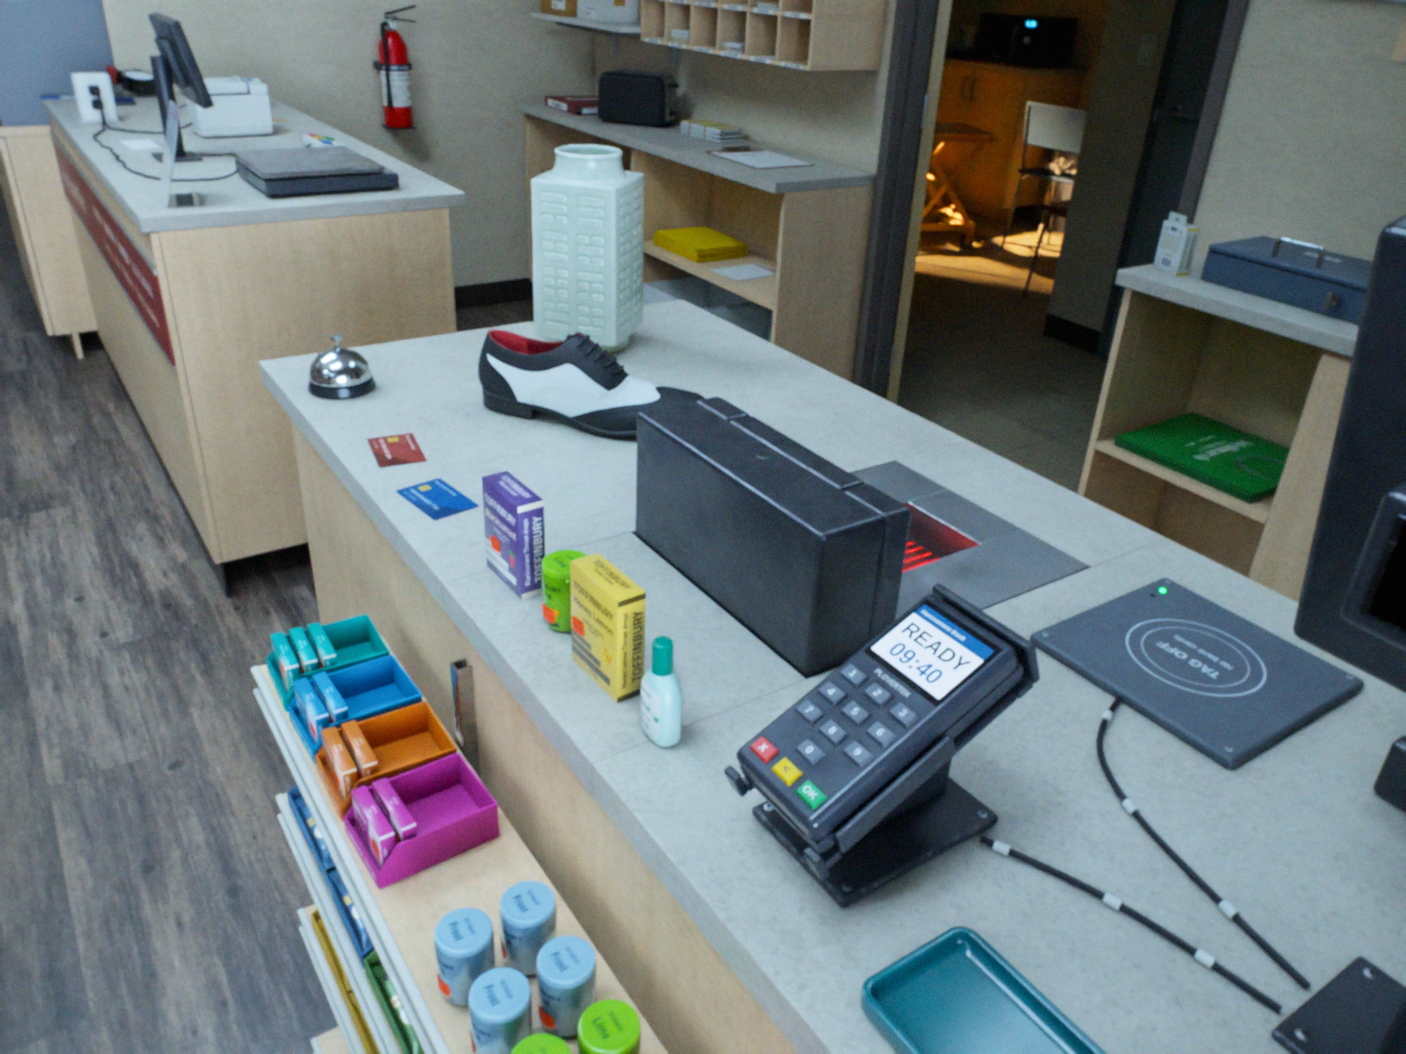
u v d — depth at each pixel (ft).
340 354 4.505
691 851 2.346
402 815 3.004
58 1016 5.228
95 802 6.503
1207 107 7.916
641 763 2.591
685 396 4.269
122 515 9.641
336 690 3.483
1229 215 8.006
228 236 7.442
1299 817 2.537
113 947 5.594
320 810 3.233
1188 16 12.851
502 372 4.347
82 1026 5.187
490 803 3.146
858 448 4.322
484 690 3.345
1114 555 3.634
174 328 7.491
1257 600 3.417
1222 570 3.579
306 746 3.450
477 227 15.139
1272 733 2.759
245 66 12.683
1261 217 7.812
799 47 10.577
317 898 3.809
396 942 2.823
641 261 5.220
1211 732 2.749
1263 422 8.106
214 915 5.806
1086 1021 2.016
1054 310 15.506
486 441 4.204
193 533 9.420
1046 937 2.186
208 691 7.495
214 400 7.849
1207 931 2.220
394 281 8.243
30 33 11.431
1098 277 14.767
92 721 7.155
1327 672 3.015
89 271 11.848
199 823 6.393
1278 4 7.379
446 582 3.273
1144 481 8.712
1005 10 23.136
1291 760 2.722
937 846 2.360
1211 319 8.262
